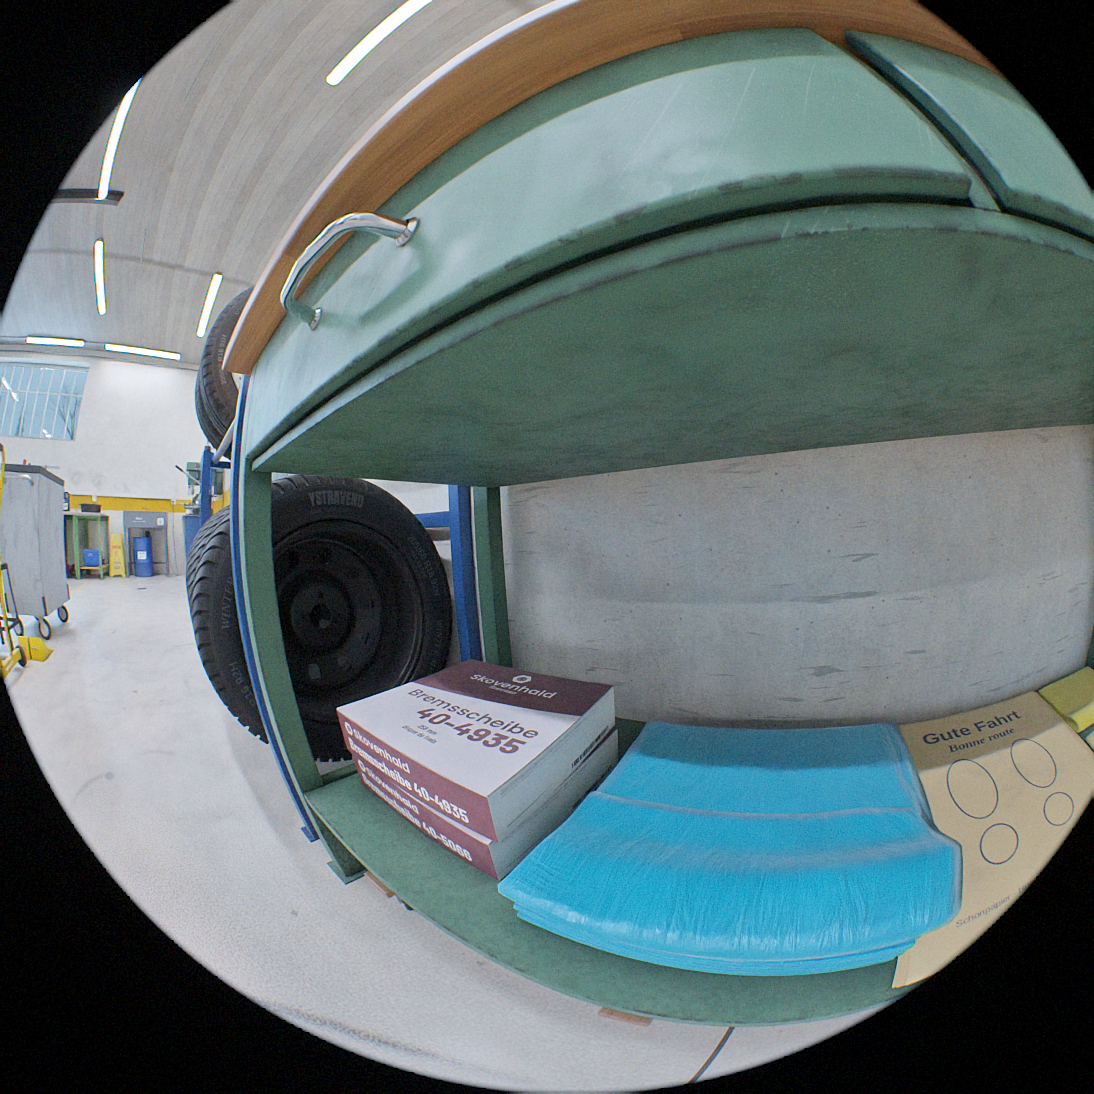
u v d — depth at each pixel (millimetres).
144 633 1065
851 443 446
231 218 1704
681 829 260
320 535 718
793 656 539
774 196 82
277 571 655
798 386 227
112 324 1732
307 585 704
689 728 472
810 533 541
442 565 910
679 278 117
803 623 536
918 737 320
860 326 135
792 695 531
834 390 230
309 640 680
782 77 64
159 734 429
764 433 381
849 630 492
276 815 403
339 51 697
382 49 828
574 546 768
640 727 608
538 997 138
